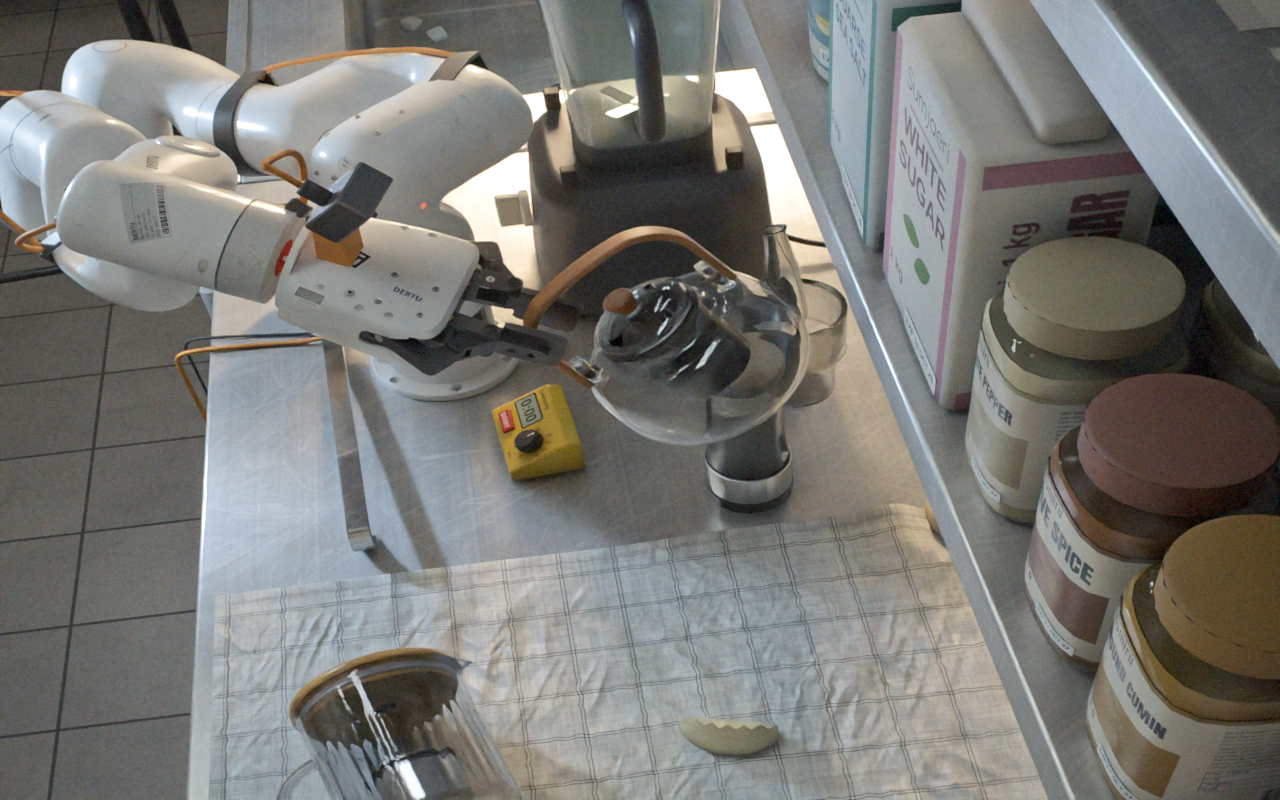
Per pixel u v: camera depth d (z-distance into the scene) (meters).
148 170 1.022
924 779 1.103
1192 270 0.769
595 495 1.318
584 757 1.134
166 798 2.108
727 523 1.286
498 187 1.639
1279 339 0.331
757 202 1.394
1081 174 0.593
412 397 1.414
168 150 1.071
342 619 1.240
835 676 1.170
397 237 1.037
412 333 0.999
